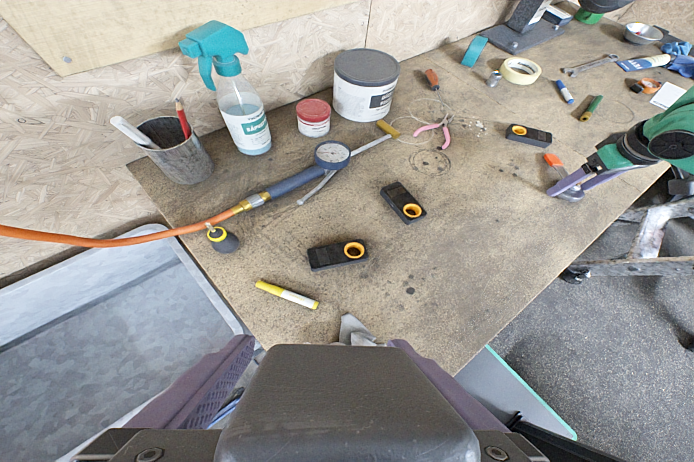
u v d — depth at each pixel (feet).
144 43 1.220
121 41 1.169
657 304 4.558
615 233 5.179
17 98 1.157
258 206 1.595
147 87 1.413
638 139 1.235
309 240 1.519
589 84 2.471
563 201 1.798
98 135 1.458
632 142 1.257
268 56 1.665
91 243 1.191
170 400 0.289
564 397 3.785
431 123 2.055
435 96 2.212
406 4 1.965
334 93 1.935
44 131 1.305
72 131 1.373
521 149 1.999
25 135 1.274
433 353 1.293
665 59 2.630
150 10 1.144
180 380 0.335
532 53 2.645
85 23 1.063
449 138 1.953
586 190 1.860
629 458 3.512
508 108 2.215
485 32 2.675
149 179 1.623
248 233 1.509
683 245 5.174
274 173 1.718
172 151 1.362
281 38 1.623
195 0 1.205
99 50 1.150
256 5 1.361
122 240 1.279
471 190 1.780
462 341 1.329
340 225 1.579
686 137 0.960
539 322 4.255
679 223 5.420
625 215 4.596
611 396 3.839
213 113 1.754
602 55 2.734
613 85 2.495
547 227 1.689
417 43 2.369
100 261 1.928
